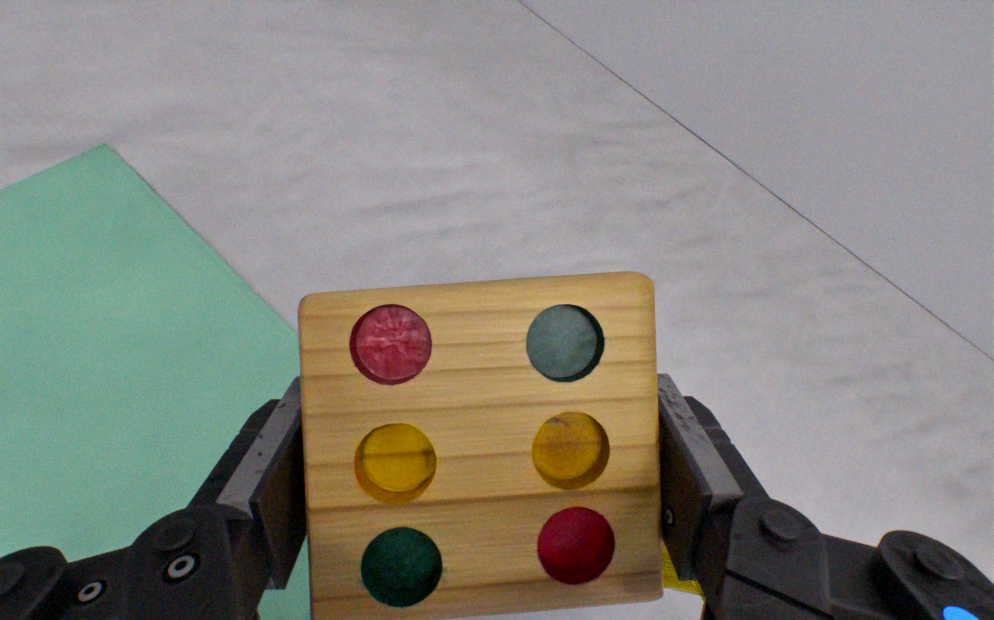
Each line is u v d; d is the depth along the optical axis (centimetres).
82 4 32.8
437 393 8.7
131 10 33.5
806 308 34.7
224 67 33.1
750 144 38.1
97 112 29.4
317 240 28.7
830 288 36.1
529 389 8.9
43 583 5.9
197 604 5.7
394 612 8.7
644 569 9.1
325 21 37.2
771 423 29.8
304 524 9.1
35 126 28.1
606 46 40.9
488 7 42.5
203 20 34.6
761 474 28.1
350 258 28.6
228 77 32.7
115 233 25.8
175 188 28.2
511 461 8.9
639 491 9.0
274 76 33.7
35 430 21.1
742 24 33.2
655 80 40.0
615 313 9.0
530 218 32.9
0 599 5.7
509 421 8.8
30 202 25.6
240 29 35.0
